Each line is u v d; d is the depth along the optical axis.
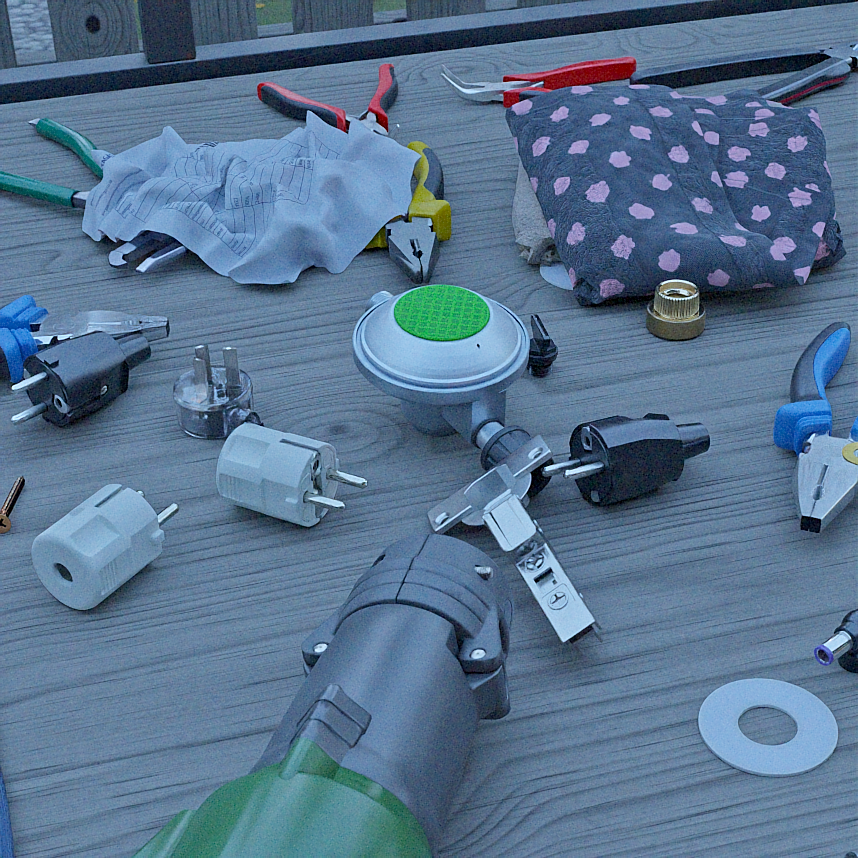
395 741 0.491
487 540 0.685
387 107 1.081
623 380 0.788
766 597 0.648
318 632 0.569
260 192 0.901
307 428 0.759
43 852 0.546
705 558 0.670
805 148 0.890
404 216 0.953
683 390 0.779
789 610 0.641
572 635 0.605
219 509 0.706
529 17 1.211
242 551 0.683
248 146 1.027
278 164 0.915
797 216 0.860
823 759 0.571
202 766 0.579
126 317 0.815
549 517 0.697
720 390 0.778
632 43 1.187
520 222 0.895
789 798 0.558
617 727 0.590
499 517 0.647
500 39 1.208
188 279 0.896
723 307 0.847
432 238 0.882
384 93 1.079
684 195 0.852
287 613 0.647
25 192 0.976
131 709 0.603
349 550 0.681
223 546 0.686
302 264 0.899
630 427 0.689
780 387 0.779
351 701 0.492
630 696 0.603
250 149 1.026
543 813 0.555
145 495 0.717
